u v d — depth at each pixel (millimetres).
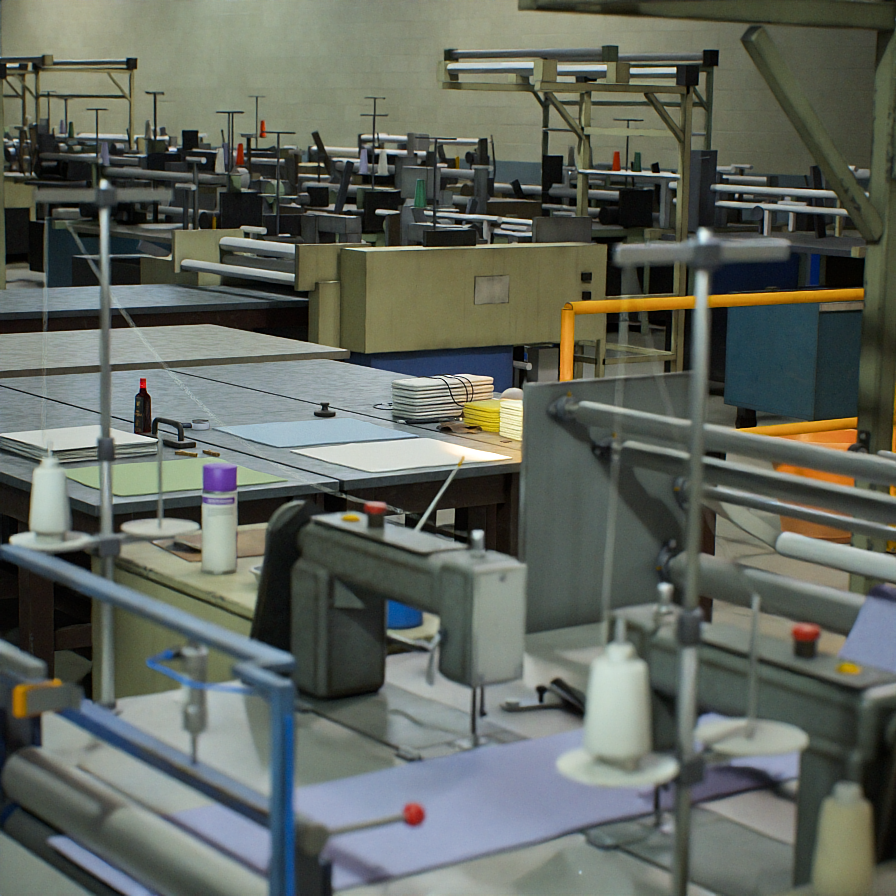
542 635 3484
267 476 5778
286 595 3148
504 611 2781
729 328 11708
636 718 1907
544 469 3460
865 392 3896
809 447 3005
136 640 4019
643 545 3613
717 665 2371
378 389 7673
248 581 3838
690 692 1971
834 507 3102
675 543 3635
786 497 3182
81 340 9076
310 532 3062
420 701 3068
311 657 3050
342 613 3041
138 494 5483
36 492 2868
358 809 2583
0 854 2513
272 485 5671
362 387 7719
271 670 2060
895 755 2138
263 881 2152
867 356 3885
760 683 2315
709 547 6683
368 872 2369
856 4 3705
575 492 3506
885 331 3862
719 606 7637
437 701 3075
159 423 6741
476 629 2758
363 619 3065
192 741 2228
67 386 7583
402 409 6973
